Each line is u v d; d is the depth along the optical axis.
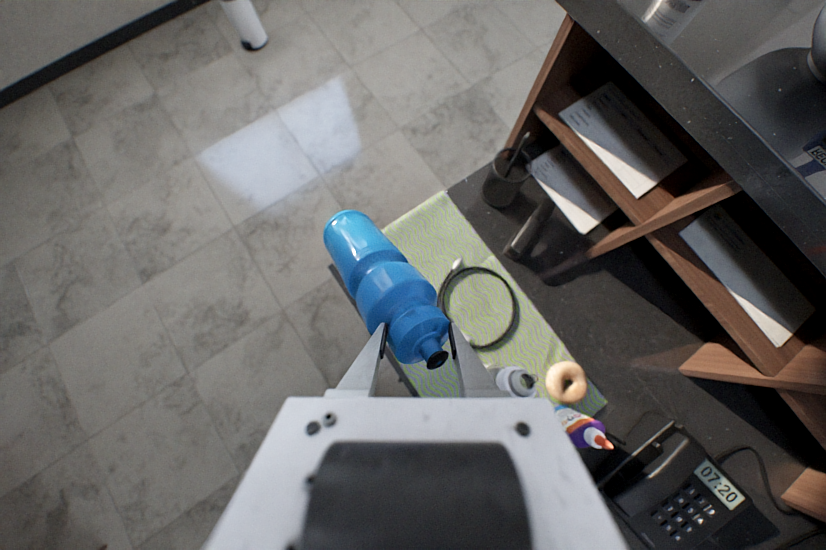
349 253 0.250
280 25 1.668
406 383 0.503
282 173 1.468
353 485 0.071
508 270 0.547
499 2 1.723
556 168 0.588
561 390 0.477
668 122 0.444
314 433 0.100
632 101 0.457
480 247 0.554
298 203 1.435
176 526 1.143
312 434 0.100
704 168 0.433
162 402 1.238
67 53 1.530
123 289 1.338
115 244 1.383
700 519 0.423
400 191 1.454
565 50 0.371
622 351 0.518
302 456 0.093
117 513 1.148
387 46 1.642
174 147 1.494
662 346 0.521
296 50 1.631
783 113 0.248
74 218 1.408
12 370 1.257
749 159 0.258
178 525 1.143
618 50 0.297
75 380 1.252
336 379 1.267
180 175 1.461
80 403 1.233
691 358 0.512
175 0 1.615
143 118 1.530
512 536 0.064
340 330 1.310
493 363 0.510
